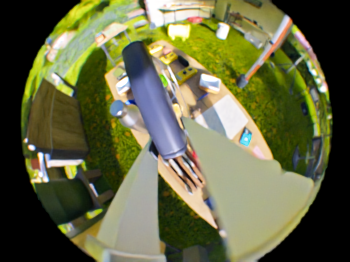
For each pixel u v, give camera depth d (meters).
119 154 1.201
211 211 0.390
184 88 0.537
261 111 1.226
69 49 1.257
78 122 1.207
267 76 1.389
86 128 1.333
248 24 1.342
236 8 1.002
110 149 1.241
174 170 0.437
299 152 0.959
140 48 0.060
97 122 1.312
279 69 1.481
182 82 0.539
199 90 0.531
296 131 1.097
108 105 1.369
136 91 0.066
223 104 0.509
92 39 1.871
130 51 0.059
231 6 1.047
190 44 1.586
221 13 1.686
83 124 1.345
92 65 1.721
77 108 1.308
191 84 0.541
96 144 1.264
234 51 1.556
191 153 0.467
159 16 1.558
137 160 0.062
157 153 0.079
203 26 1.809
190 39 1.639
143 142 0.487
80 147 1.008
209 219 0.376
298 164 0.896
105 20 1.497
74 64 2.016
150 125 0.070
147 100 0.066
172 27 1.318
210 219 0.375
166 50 0.569
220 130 0.481
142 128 0.382
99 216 0.587
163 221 0.965
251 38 1.533
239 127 0.479
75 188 0.514
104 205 1.031
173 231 0.930
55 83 1.664
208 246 0.755
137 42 0.059
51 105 0.535
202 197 0.415
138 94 0.066
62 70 1.569
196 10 1.677
